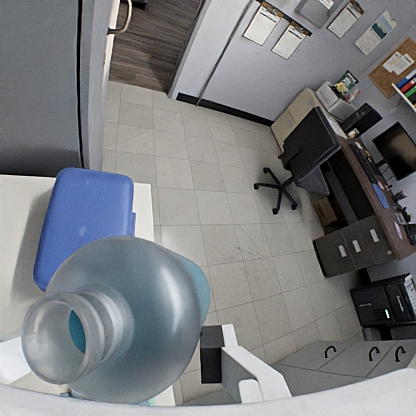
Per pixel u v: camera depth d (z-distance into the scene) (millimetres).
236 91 2166
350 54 1886
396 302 1514
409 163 1581
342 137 1809
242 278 1470
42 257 246
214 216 1623
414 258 1672
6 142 308
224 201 1744
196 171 1763
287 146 1664
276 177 2071
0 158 335
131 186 362
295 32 1617
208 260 1421
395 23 1542
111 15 401
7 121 274
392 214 1550
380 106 1987
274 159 2412
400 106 1801
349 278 2032
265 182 2120
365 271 2092
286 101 2406
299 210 2164
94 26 216
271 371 55
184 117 2040
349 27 1593
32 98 256
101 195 326
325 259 1837
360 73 2125
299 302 1591
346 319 1736
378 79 1969
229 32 1579
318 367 946
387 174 1947
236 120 2451
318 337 1505
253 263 1576
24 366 64
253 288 1470
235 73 1962
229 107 2350
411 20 1521
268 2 1383
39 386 218
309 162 1414
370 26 1581
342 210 2405
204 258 1414
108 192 334
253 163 2182
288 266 1721
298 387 803
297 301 1587
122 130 1615
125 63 2061
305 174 1480
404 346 820
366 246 1512
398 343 877
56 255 256
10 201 312
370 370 740
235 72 1951
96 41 261
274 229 1855
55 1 165
